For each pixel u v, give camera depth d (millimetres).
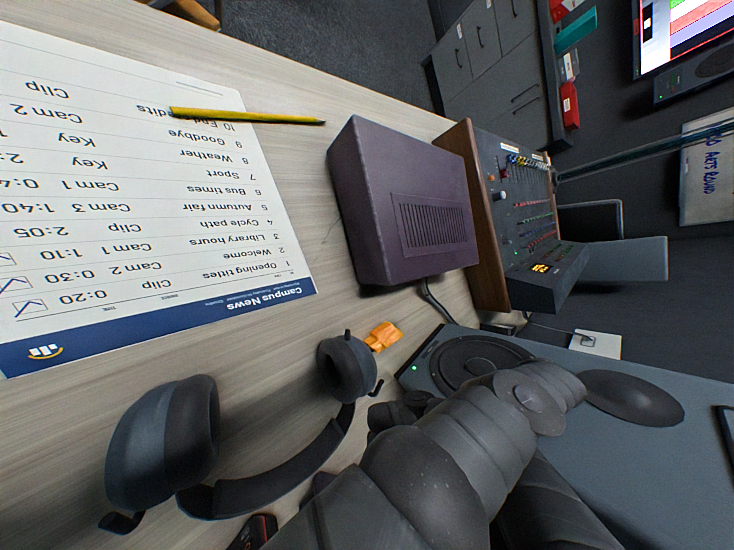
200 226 171
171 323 159
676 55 979
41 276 125
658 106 1105
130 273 147
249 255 192
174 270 161
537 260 475
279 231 209
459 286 425
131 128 148
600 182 1377
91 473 135
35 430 123
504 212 413
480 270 404
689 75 953
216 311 176
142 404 115
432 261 252
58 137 129
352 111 269
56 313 128
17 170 120
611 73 1166
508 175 397
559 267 431
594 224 995
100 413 138
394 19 1385
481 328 471
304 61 992
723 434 135
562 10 1024
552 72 1082
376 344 257
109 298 141
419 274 236
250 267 193
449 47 1367
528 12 1064
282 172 213
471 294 455
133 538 146
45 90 127
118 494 94
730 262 807
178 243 162
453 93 1465
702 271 785
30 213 123
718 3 868
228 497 160
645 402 164
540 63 1110
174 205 161
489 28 1193
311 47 1015
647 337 510
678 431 144
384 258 205
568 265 442
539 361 61
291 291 215
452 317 406
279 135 212
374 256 217
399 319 314
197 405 120
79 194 134
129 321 146
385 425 71
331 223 247
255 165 197
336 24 1106
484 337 294
